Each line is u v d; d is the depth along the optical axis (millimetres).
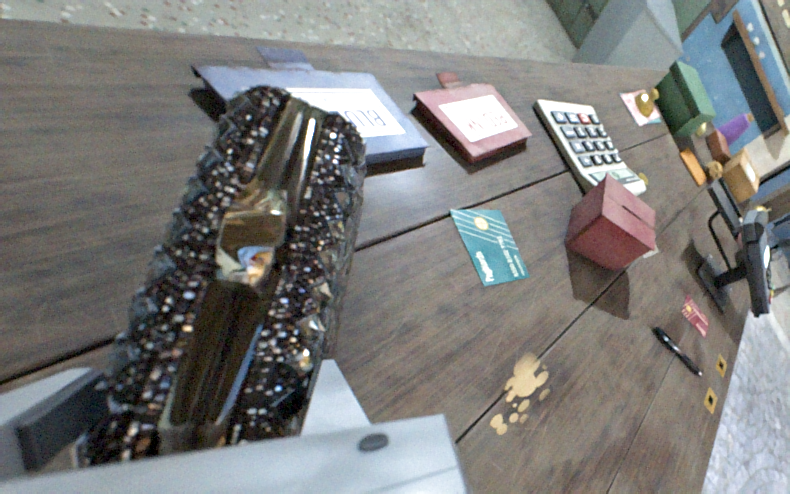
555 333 337
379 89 258
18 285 136
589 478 318
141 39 181
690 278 609
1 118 143
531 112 407
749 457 2264
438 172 291
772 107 1718
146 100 176
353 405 110
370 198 244
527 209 357
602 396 361
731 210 593
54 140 152
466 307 275
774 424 2775
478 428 255
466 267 285
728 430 2147
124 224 159
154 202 168
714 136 928
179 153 179
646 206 400
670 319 514
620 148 551
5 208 138
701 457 470
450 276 272
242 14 847
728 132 971
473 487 240
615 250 388
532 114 408
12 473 76
